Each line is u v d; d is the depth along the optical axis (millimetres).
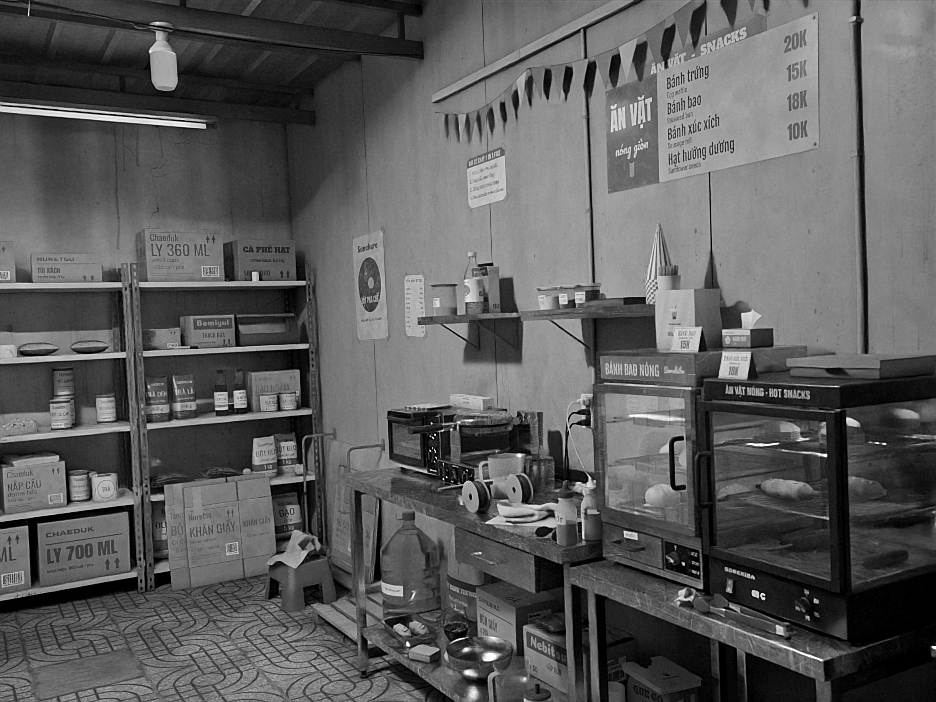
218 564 5021
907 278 2093
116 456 5232
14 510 4610
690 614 1875
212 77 4978
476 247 3764
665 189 2766
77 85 5094
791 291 2376
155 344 5093
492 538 2556
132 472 4857
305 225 5523
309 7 4076
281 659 3813
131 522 5279
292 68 4954
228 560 5051
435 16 3963
